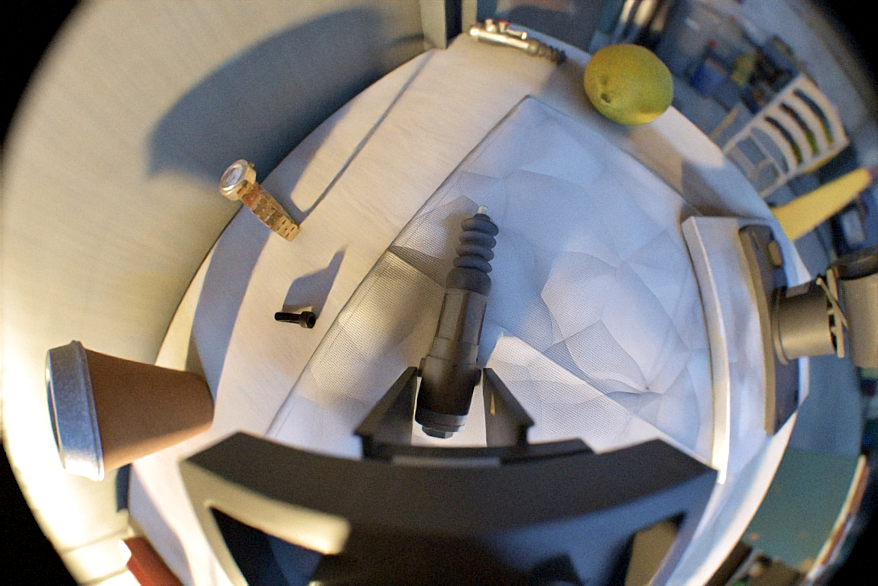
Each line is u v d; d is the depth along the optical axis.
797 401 0.091
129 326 0.108
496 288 0.146
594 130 0.175
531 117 0.175
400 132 0.173
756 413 0.104
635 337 0.138
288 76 0.132
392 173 0.165
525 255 0.150
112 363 0.058
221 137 0.121
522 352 0.138
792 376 0.098
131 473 0.102
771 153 0.677
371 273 0.149
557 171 0.163
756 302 0.124
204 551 0.093
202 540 0.097
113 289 0.086
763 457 0.105
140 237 0.097
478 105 0.179
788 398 0.094
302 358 0.139
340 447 0.127
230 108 0.112
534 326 0.141
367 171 0.166
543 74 0.192
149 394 0.076
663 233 0.153
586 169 0.164
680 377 0.131
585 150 0.168
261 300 0.147
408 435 0.097
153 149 0.077
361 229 0.156
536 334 0.140
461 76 0.190
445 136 0.171
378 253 0.152
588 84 0.150
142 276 0.110
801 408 0.716
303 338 0.141
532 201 0.158
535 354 0.137
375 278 0.148
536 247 0.151
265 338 0.141
